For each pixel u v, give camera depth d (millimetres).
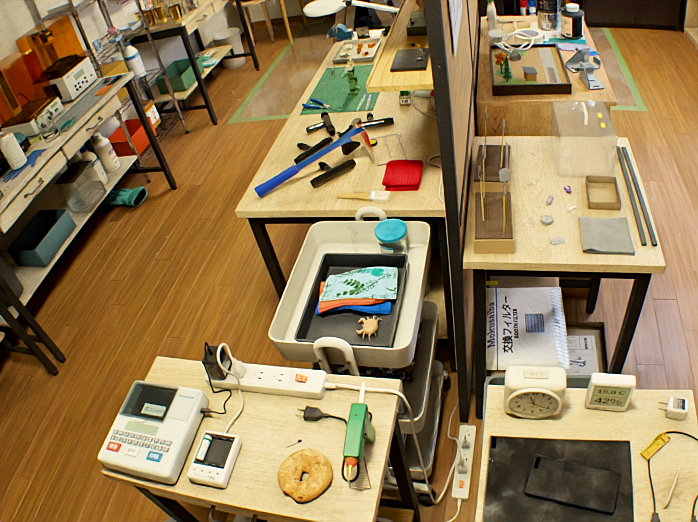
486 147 1403
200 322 2208
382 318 1176
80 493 1693
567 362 1511
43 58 2401
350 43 2214
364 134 1451
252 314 2189
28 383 2119
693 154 2431
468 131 1363
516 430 871
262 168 1609
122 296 2421
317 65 3931
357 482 858
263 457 921
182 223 2751
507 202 1227
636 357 1708
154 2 3357
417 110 1633
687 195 2226
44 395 2055
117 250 2694
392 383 988
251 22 4901
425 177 1428
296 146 1667
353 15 3532
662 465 763
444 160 1006
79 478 1740
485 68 1782
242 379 1022
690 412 815
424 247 1317
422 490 1451
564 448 820
